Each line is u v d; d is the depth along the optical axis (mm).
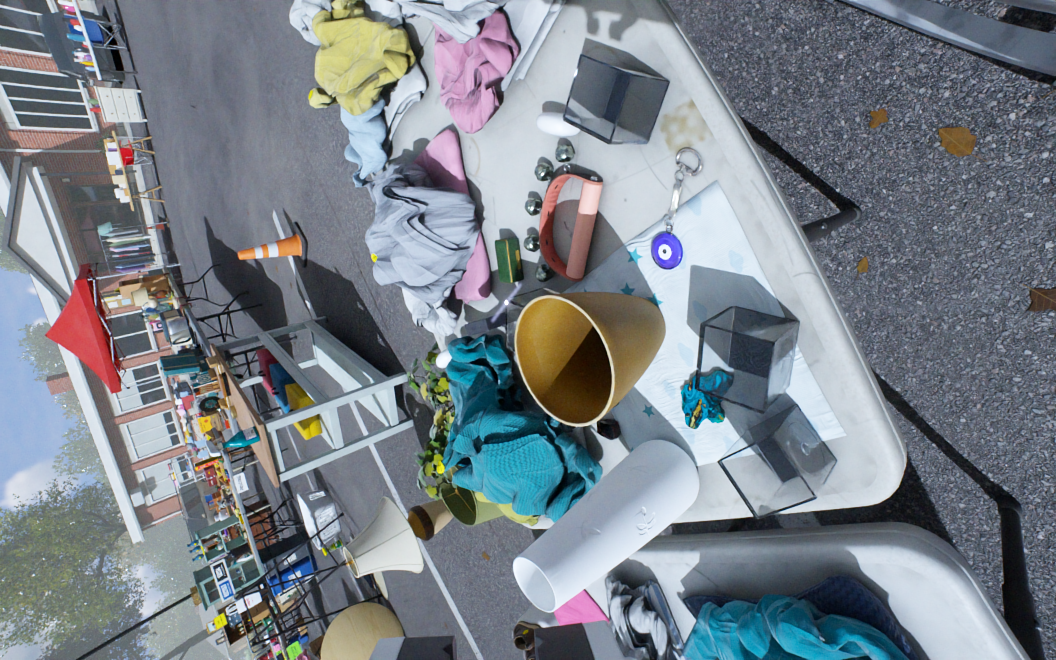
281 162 3510
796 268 477
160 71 7781
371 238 822
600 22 577
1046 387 768
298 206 3396
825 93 919
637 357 517
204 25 4653
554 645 80
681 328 595
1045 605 841
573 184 671
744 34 1006
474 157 814
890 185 873
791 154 1000
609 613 762
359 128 960
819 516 1118
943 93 779
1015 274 764
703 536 680
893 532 475
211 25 4431
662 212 580
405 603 3786
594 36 588
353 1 897
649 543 742
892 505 986
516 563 493
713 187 523
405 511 3180
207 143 5697
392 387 2577
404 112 937
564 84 641
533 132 703
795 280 480
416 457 2802
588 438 763
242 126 4215
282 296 4259
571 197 679
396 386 2765
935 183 818
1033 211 732
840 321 470
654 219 590
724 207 519
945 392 874
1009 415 809
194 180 7102
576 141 650
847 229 951
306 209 3275
